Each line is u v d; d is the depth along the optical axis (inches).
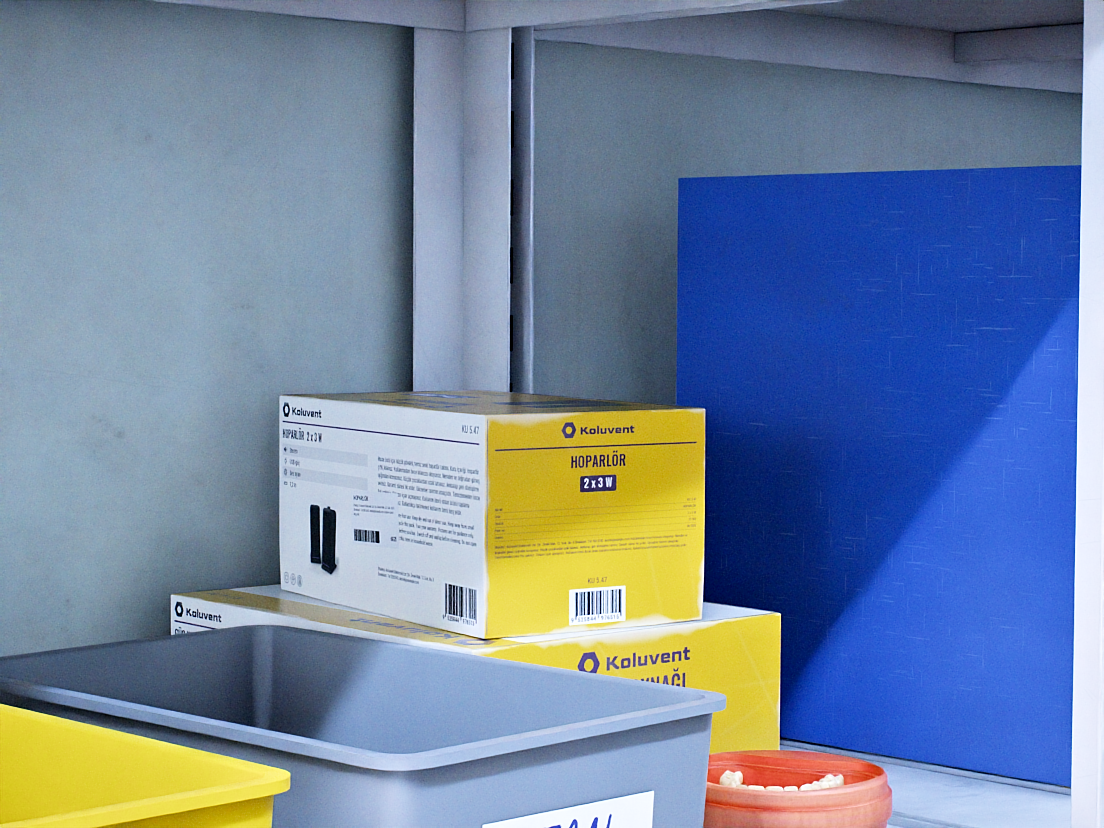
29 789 34.86
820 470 52.68
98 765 33.67
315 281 51.96
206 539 50.22
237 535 50.78
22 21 46.69
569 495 43.30
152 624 49.36
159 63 48.94
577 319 57.54
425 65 52.94
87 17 47.71
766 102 61.99
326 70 51.95
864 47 63.39
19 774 35.05
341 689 42.64
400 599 44.92
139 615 49.13
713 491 54.80
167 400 49.40
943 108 67.21
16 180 46.74
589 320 57.82
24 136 46.82
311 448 47.75
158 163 49.02
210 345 50.10
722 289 54.43
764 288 53.59
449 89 53.46
